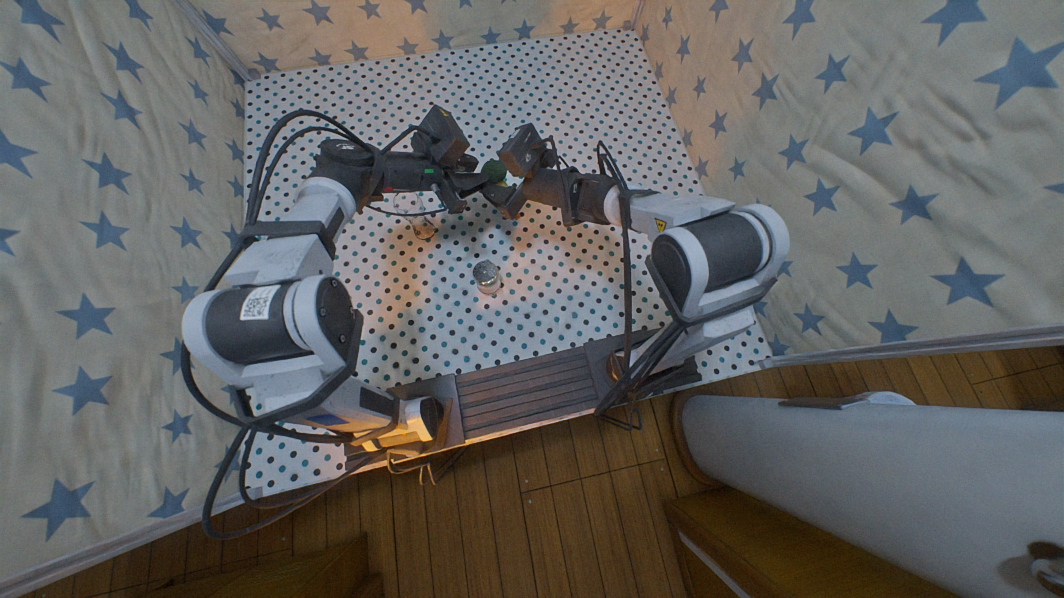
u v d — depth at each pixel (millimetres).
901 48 409
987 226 370
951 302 413
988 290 379
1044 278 338
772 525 947
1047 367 1472
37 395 379
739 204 723
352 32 831
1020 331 349
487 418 621
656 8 864
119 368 462
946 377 1440
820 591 678
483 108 873
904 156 428
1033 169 331
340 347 270
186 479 518
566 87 905
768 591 710
